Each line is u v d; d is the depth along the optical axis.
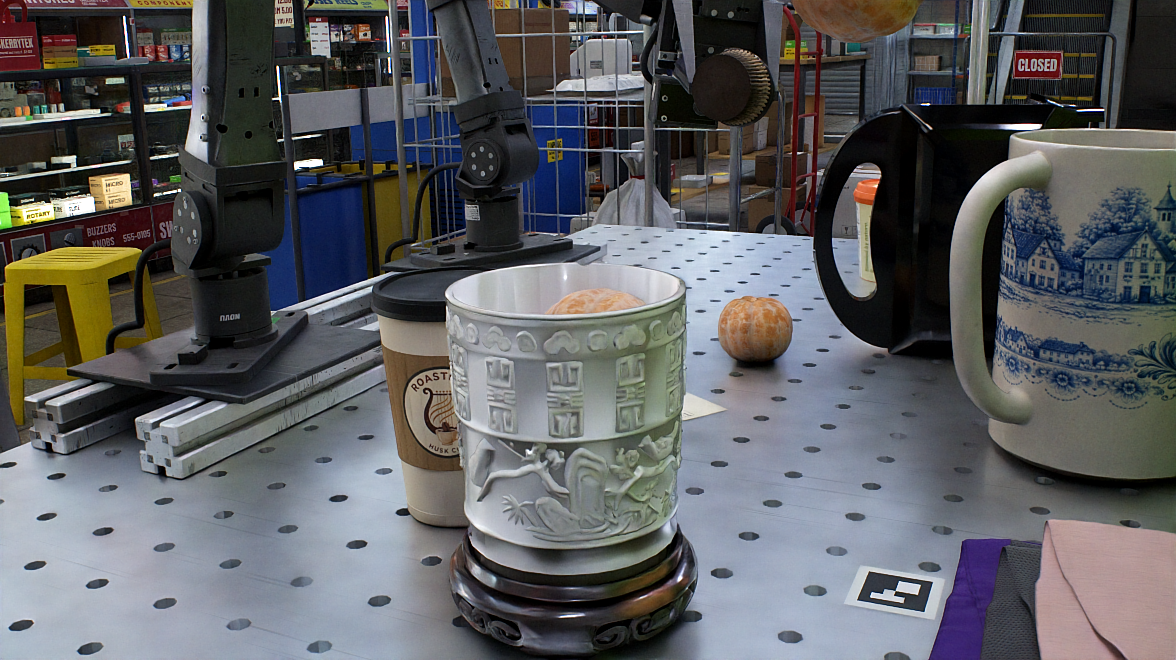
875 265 0.981
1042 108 0.918
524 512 0.506
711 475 0.736
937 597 0.568
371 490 0.722
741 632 0.540
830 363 0.979
